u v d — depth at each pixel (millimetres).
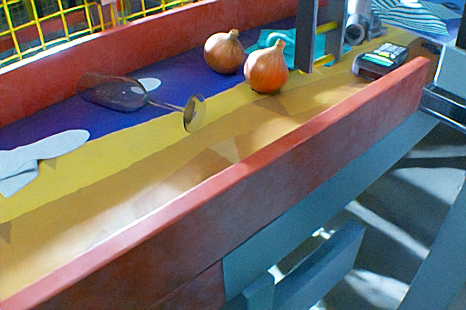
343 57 751
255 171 359
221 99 632
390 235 1565
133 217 436
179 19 744
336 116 423
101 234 417
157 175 490
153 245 310
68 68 638
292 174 409
